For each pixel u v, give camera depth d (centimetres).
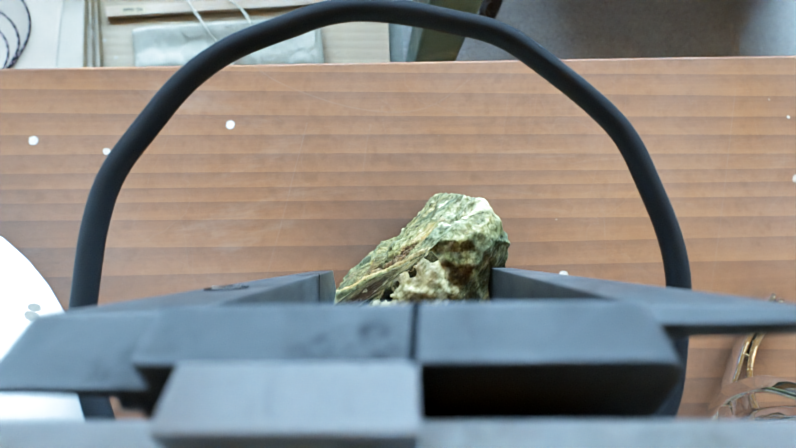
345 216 19.0
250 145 18.9
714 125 20.1
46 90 18.5
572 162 19.7
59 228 18.3
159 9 81.0
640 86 20.0
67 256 18.3
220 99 18.9
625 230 19.7
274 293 8.3
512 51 11.5
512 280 11.3
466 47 106.1
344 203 19.0
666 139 19.9
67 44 77.2
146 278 18.4
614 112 11.4
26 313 16.0
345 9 11.1
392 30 85.8
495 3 78.3
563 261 19.5
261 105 19.0
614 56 108.1
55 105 18.5
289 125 19.0
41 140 18.4
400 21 11.3
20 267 17.3
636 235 19.7
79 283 10.5
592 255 19.5
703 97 20.1
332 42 83.5
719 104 20.2
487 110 19.5
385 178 19.2
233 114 18.9
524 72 19.7
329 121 19.1
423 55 39.1
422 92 19.4
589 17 108.1
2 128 18.3
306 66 19.2
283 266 18.8
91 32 78.9
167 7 81.1
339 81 19.2
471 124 19.5
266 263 18.7
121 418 18.1
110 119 18.6
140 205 18.5
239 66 19.0
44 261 18.2
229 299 6.3
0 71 18.4
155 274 18.5
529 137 19.6
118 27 81.4
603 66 19.9
